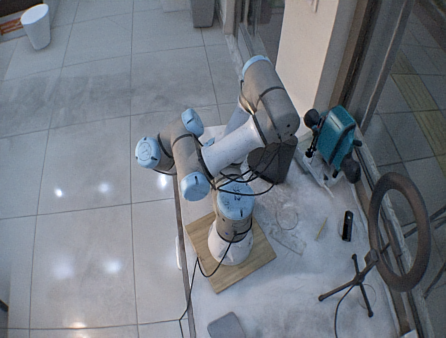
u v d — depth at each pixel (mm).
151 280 1640
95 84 2397
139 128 2169
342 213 1025
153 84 2392
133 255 1710
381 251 711
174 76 2443
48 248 1699
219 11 2793
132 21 2857
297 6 1214
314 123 1026
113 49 2627
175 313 1554
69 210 1832
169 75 2448
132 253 1713
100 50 2624
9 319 1459
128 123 2190
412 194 574
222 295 886
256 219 1012
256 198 1051
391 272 668
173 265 1687
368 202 997
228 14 2616
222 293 889
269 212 1025
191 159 708
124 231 1779
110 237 1756
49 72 2488
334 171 1029
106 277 1635
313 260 941
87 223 1794
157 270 1669
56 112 2245
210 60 2551
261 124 665
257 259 929
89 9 3003
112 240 1748
